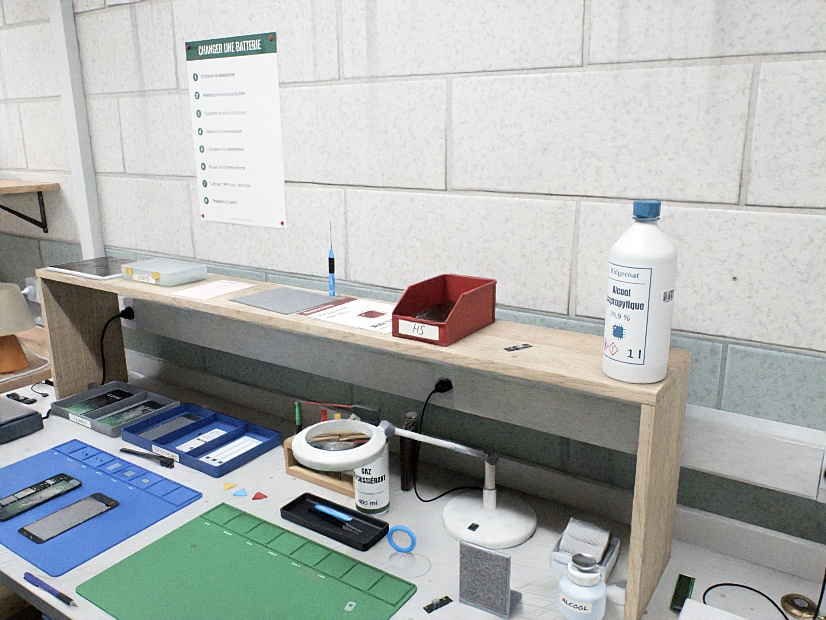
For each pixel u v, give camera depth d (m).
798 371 1.015
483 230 1.261
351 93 1.359
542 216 1.189
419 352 1.060
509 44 1.155
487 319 1.155
